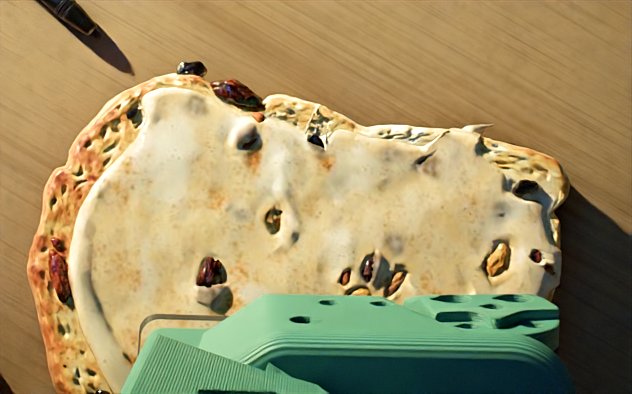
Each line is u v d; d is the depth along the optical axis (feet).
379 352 0.557
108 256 0.954
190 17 1.044
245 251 0.960
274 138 0.975
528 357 0.557
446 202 0.972
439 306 0.615
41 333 0.996
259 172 0.971
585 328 1.021
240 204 0.965
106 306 0.948
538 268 0.964
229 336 0.608
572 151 1.044
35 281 0.952
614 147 1.047
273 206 0.967
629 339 1.021
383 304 0.622
